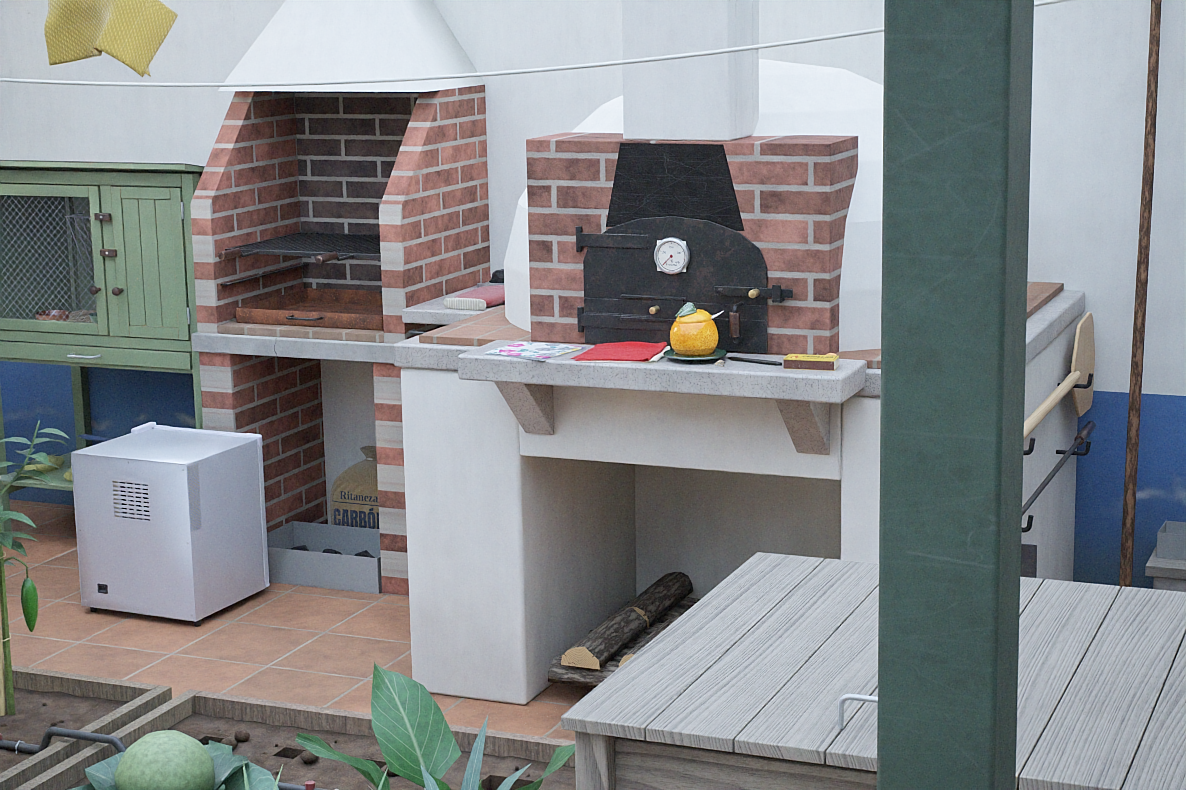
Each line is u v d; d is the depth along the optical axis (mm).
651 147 4649
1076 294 5539
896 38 791
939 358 809
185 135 6636
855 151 4678
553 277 4807
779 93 4868
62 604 5956
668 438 4753
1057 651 2746
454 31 6195
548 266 4806
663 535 5636
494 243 6278
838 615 2918
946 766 840
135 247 6190
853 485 4599
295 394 6401
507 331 5002
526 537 4982
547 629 5137
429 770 3210
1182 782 2294
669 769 2541
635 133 4673
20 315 6633
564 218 4767
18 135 6893
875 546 4606
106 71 6707
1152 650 2742
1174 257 5499
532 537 5016
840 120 4797
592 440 4830
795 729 2479
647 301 4715
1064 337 5386
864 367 4517
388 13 5940
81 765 3578
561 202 4762
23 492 7175
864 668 2693
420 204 5837
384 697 3251
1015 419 830
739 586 3067
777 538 5506
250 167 6156
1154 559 5427
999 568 818
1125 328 5585
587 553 5353
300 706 3822
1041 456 5172
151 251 6171
